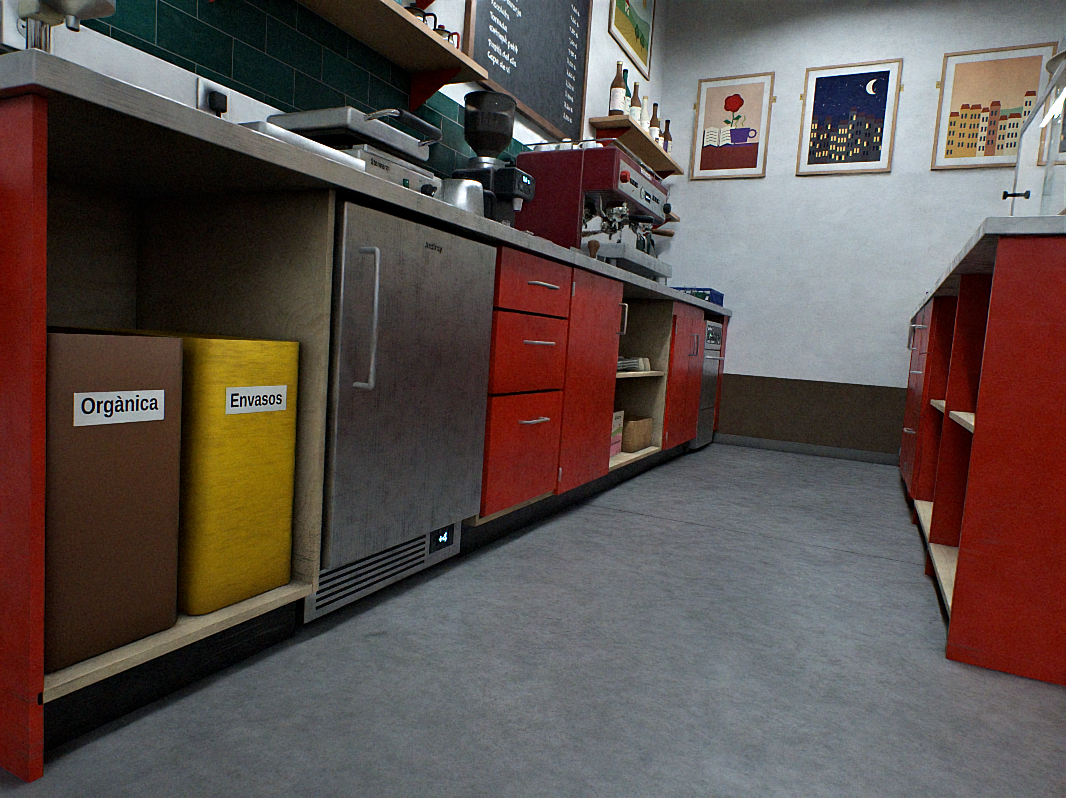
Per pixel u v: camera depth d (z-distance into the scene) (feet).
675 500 9.165
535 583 5.669
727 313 14.543
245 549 3.925
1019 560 4.533
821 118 13.995
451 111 8.266
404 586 5.401
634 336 11.437
